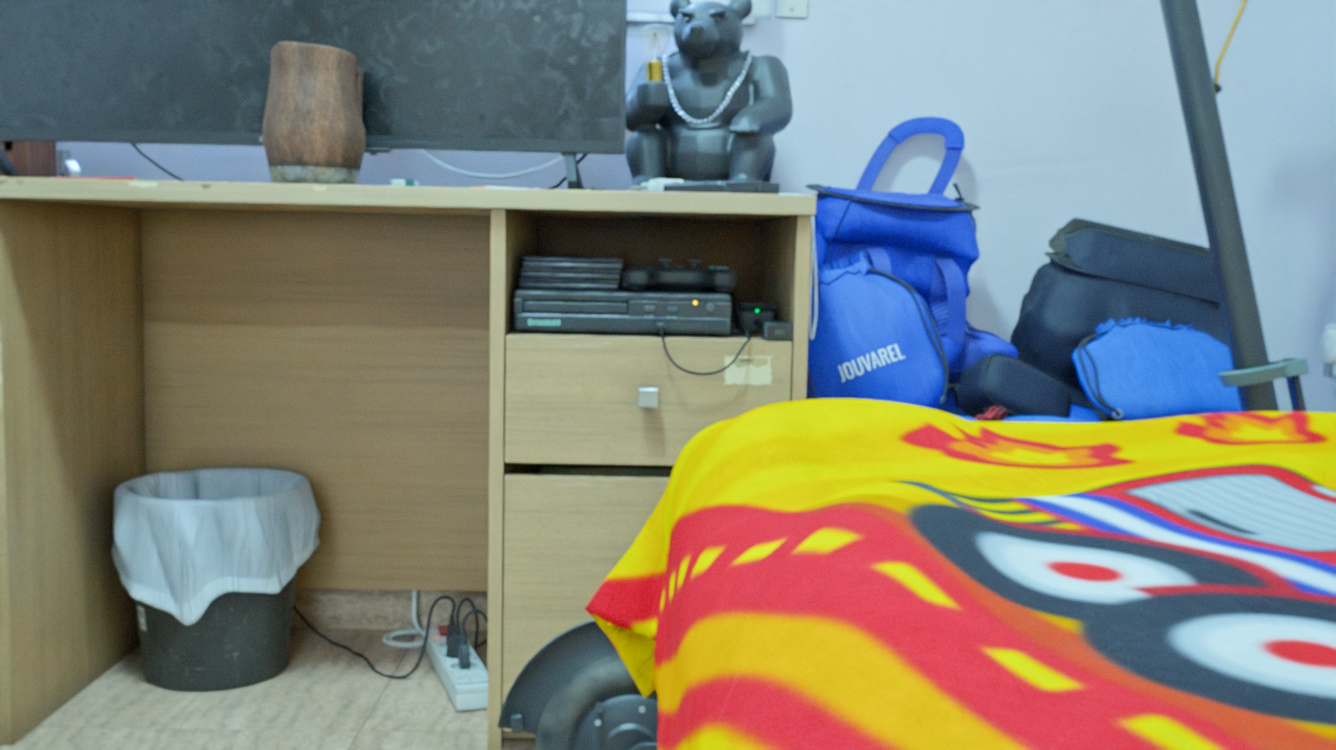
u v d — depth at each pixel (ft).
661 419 5.451
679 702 2.399
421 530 7.018
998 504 2.566
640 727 4.666
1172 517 2.483
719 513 2.747
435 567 7.039
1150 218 7.171
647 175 6.274
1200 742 1.339
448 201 5.305
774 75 6.377
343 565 7.029
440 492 7.000
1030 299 6.680
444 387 6.944
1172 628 1.779
